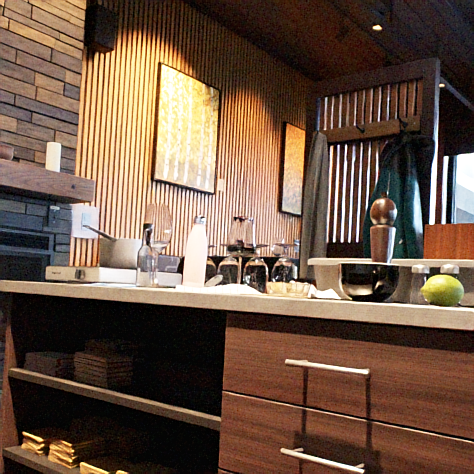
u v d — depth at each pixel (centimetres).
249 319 119.9
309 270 290.3
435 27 455.4
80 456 166.7
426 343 96.1
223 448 121.9
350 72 556.5
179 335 209.5
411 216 253.2
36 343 189.6
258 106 511.8
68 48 309.7
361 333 103.7
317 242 293.6
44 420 192.4
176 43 430.6
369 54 512.9
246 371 119.5
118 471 152.1
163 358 213.9
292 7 436.1
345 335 105.6
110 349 191.2
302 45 501.9
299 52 517.0
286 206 541.3
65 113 307.7
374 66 538.9
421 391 96.1
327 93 304.2
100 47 362.3
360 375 98.6
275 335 115.5
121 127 392.1
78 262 365.4
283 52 518.7
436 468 93.7
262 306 116.8
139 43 402.3
